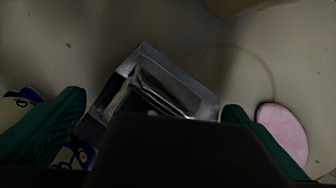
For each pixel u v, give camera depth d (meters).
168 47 0.150
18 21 0.157
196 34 0.143
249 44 0.141
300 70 0.144
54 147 0.094
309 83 0.147
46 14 0.151
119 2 0.141
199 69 0.154
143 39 0.150
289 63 0.143
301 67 0.143
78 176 0.050
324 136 0.164
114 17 0.146
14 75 0.179
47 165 0.089
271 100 0.157
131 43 0.152
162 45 0.150
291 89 0.151
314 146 0.170
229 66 0.150
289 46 0.138
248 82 0.153
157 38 0.148
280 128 0.160
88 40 0.156
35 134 0.080
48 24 0.155
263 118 0.158
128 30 0.148
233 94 0.159
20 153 0.070
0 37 0.165
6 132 0.078
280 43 0.138
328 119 0.158
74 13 0.148
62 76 0.173
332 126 0.160
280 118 0.156
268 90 0.154
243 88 0.156
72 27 0.153
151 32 0.147
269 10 0.131
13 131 0.079
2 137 0.075
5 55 0.172
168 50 0.151
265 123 0.160
